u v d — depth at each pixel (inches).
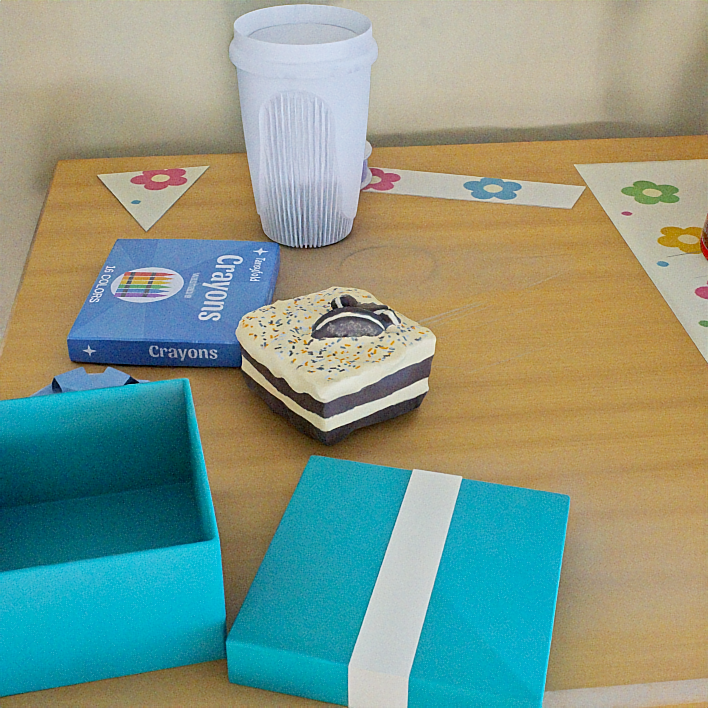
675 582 18.61
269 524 19.81
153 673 16.96
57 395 19.02
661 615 17.99
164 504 20.11
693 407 22.82
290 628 16.57
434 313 25.96
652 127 36.63
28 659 16.29
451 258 28.25
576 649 17.38
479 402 22.96
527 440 21.88
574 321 25.67
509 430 22.16
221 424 22.31
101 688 16.72
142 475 20.27
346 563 17.73
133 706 16.44
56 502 20.14
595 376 23.77
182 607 16.43
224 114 34.90
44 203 31.13
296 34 27.29
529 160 33.52
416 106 35.41
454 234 29.38
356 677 16.03
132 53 33.60
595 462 21.30
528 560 17.80
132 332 23.86
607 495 20.49
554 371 23.93
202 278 25.85
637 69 35.52
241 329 22.29
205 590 16.36
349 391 20.95
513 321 25.67
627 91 35.88
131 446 19.89
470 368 24.02
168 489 20.46
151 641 16.65
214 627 16.79
